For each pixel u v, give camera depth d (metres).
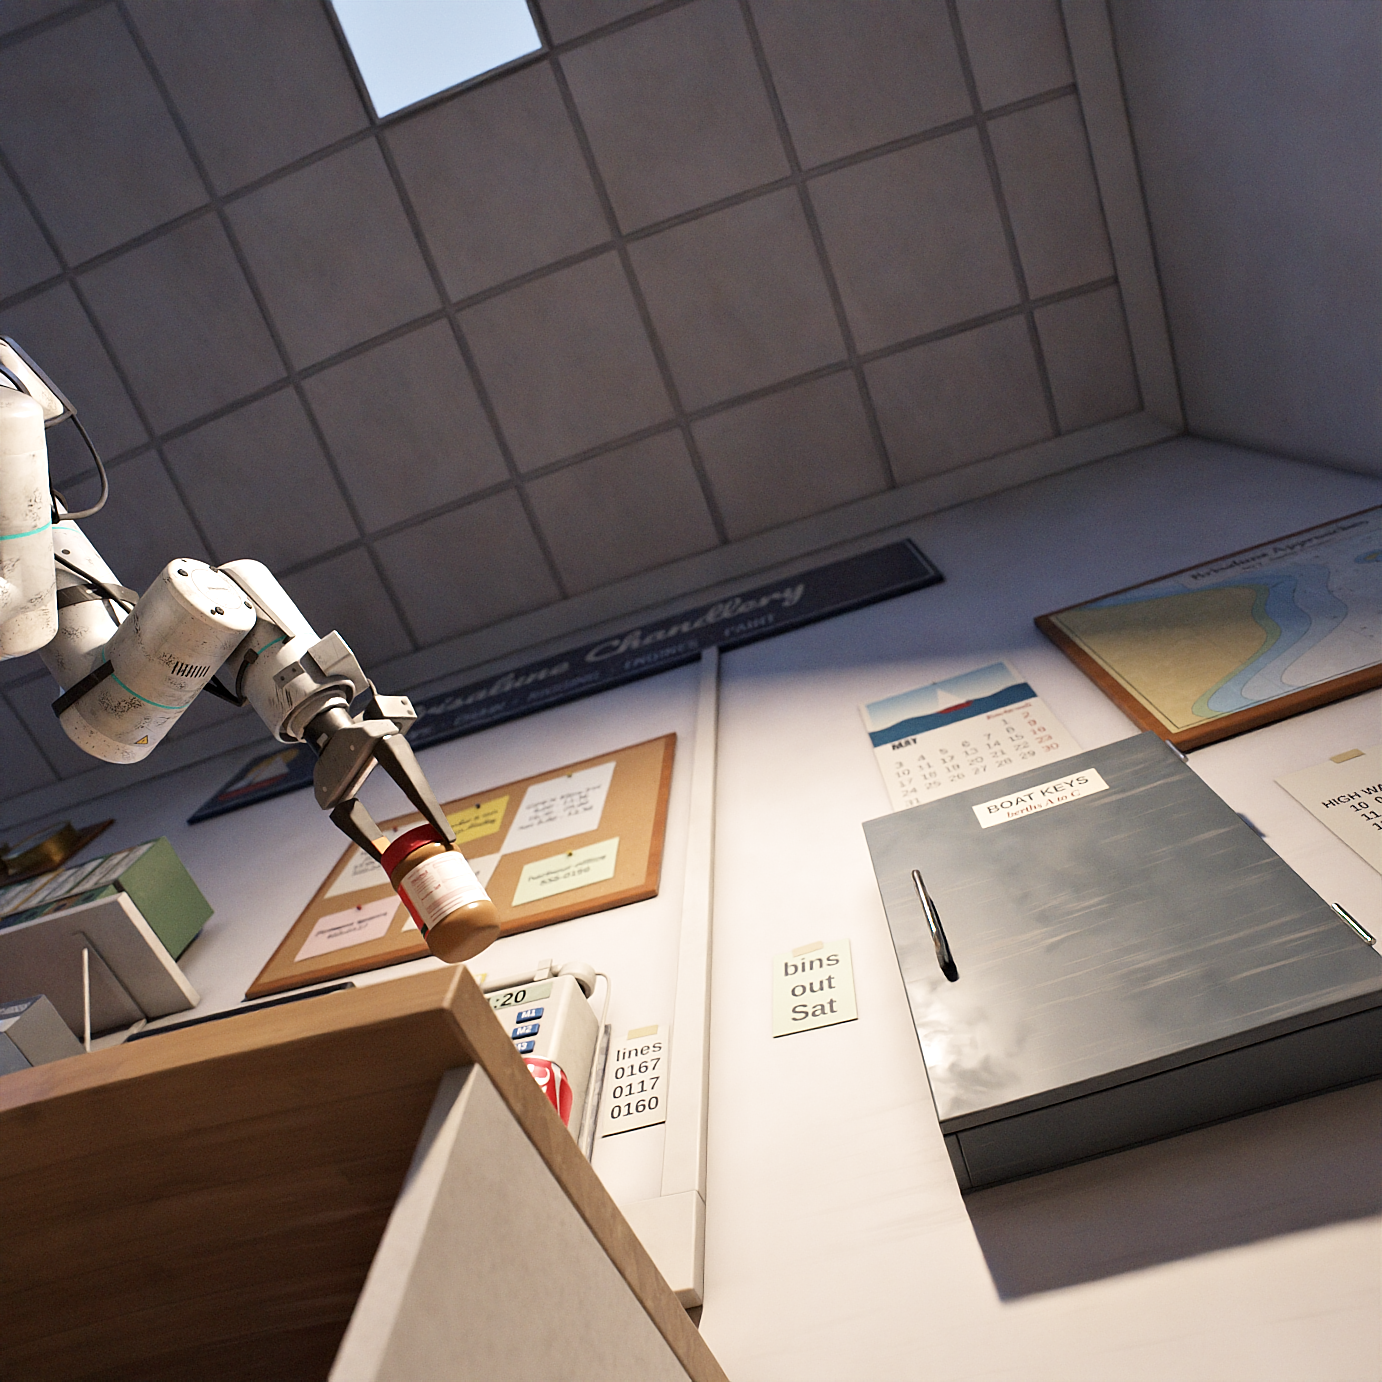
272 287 2.554
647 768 1.690
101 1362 0.536
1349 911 0.812
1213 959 0.705
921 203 2.466
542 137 2.404
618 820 1.532
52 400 0.870
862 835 1.264
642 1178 0.827
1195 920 0.753
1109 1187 0.657
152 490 2.788
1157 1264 0.591
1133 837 0.890
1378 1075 0.649
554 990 1.012
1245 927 0.722
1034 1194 0.675
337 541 2.856
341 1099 0.440
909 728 1.500
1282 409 2.066
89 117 2.372
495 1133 0.417
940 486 2.759
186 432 2.724
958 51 2.316
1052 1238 0.636
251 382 2.660
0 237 2.492
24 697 3.079
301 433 2.722
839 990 0.984
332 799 0.857
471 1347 0.338
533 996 1.013
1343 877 0.853
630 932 1.236
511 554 2.872
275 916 1.664
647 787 1.614
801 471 2.769
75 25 2.291
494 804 1.775
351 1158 0.458
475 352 2.635
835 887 1.172
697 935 1.135
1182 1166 0.650
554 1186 0.455
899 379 2.660
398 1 2.263
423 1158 0.374
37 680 3.052
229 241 2.502
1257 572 1.527
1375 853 0.862
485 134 2.399
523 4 2.268
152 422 2.704
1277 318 1.960
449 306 2.590
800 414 2.704
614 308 2.588
